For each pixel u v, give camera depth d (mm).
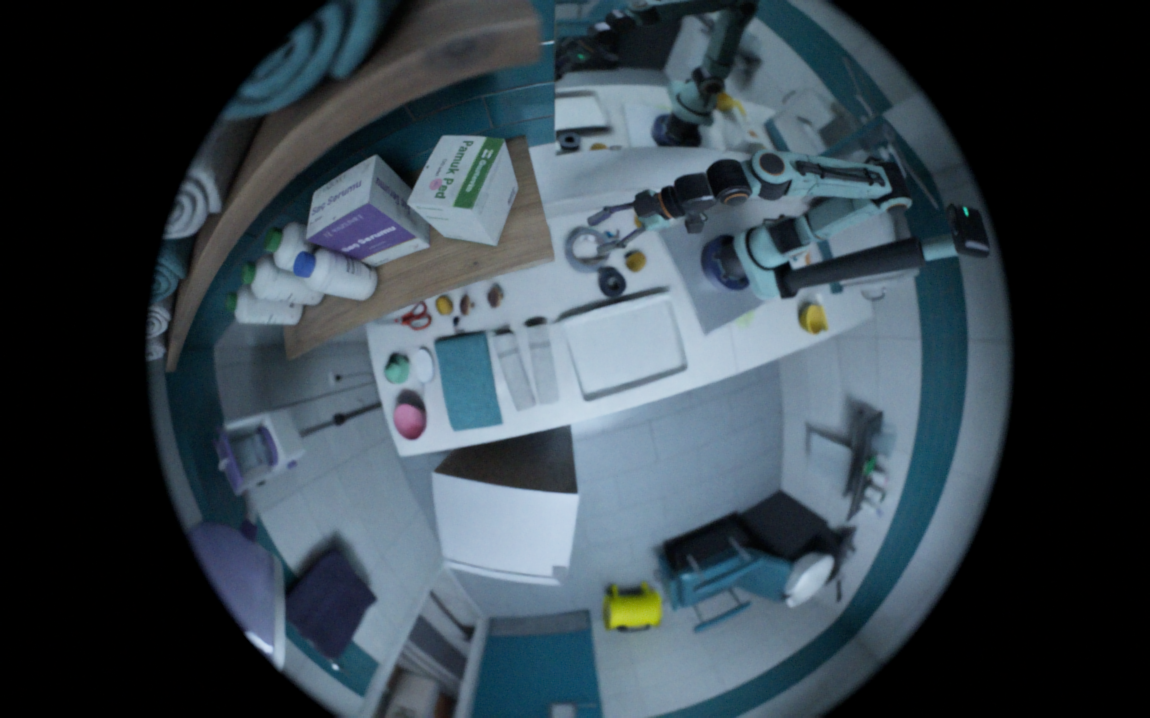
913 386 565
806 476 1453
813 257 748
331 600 445
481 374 675
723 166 224
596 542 1689
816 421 1354
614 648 1372
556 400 667
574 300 702
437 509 750
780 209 729
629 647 1351
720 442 1706
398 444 689
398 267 344
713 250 662
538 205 354
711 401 1683
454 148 228
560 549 784
